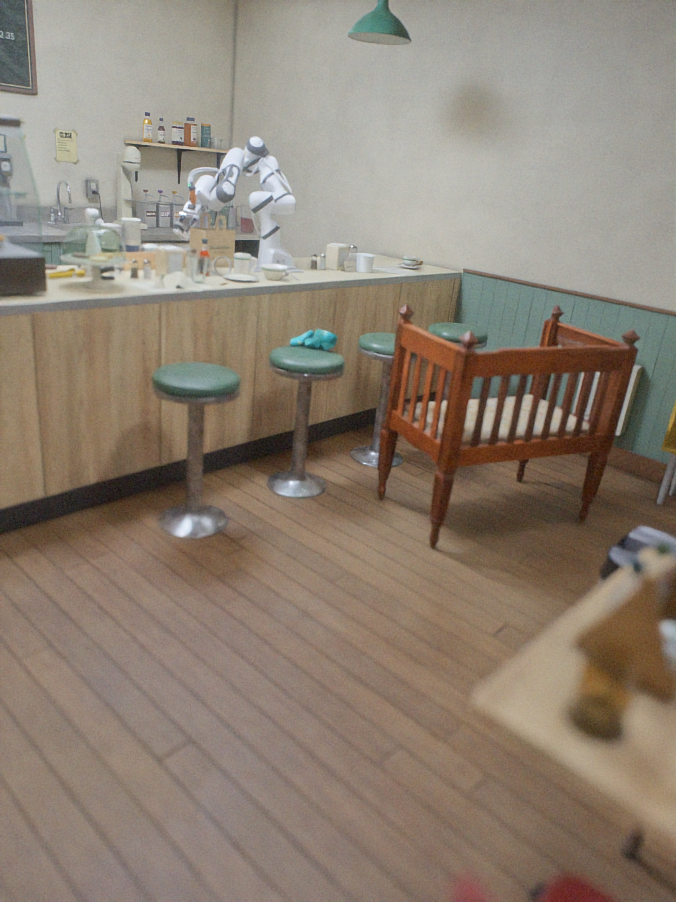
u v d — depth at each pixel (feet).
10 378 8.498
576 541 10.431
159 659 7.171
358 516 10.496
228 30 17.746
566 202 12.911
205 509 10.031
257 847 5.337
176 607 8.005
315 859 5.292
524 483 12.239
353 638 7.795
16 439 8.817
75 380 9.135
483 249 14.312
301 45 16.477
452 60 13.879
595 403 10.010
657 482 12.827
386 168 15.551
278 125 17.555
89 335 9.065
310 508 10.586
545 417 9.677
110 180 16.825
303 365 9.957
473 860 5.412
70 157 15.953
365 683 7.138
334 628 7.928
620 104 11.902
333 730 6.511
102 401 9.534
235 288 10.534
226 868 5.157
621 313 12.647
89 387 9.318
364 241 16.440
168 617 7.822
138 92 16.599
